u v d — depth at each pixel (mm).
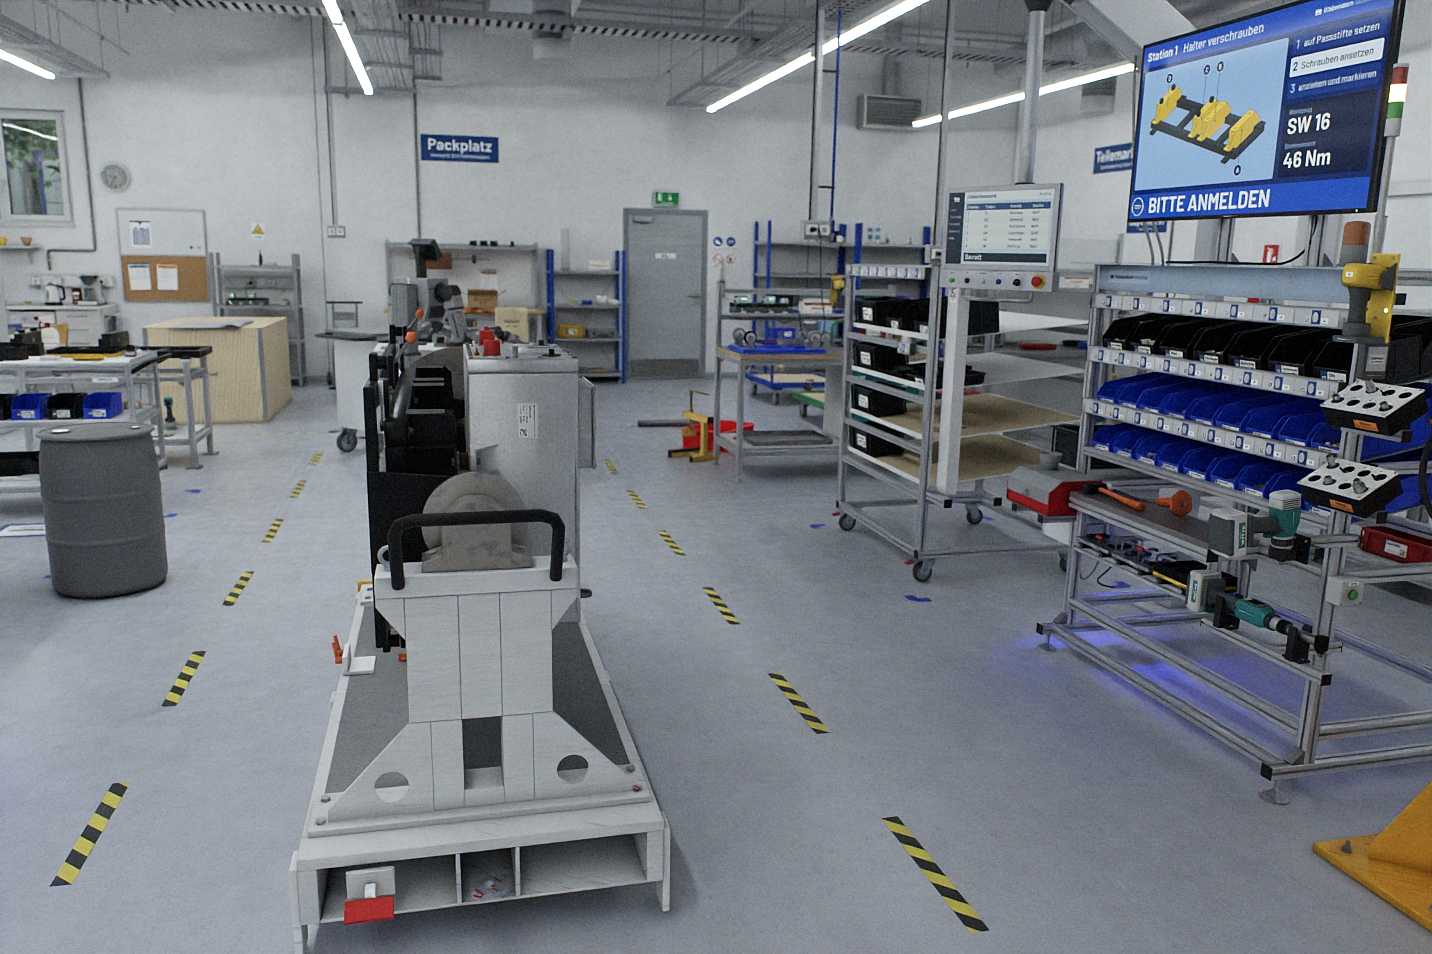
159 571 4823
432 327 6985
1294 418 3166
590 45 12515
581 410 2860
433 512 2379
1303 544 2798
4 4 10994
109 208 11627
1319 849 2795
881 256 13950
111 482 4568
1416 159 8288
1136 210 3925
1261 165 3316
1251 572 3237
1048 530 4360
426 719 2352
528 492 2658
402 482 2393
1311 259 3223
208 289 12026
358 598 3913
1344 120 3003
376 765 2346
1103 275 3939
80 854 2691
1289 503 2750
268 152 11904
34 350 6156
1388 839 2714
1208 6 9204
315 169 12060
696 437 8552
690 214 13217
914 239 14014
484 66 12276
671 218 13169
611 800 2467
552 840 2358
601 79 12625
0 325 8673
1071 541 4203
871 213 13795
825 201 13610
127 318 11898
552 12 8672
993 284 4131
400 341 6556
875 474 5564
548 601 2366
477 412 2586
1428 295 8230
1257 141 3329
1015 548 5184
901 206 13876
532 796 2453
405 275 12538
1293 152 3189
